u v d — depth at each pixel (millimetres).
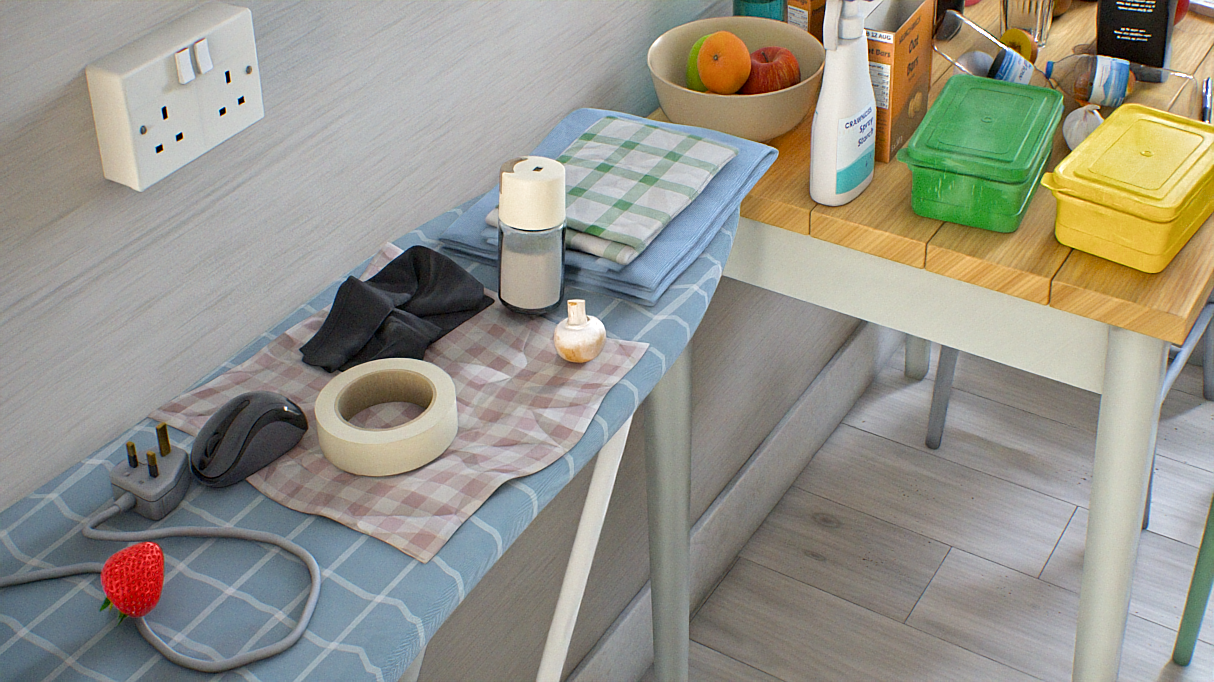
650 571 2219
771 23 1999
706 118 1857
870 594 2495
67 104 1260
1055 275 1677
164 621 1124
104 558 1180
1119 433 1725
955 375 2958
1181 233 1688
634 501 2255
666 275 1458
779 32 1995
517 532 1214
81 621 1127
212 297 1445
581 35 1878
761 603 2487
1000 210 1734
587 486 2127
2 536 1205
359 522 1201
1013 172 1704
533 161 1403
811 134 1794
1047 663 2363
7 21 1196
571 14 1850
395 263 1451
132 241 1349
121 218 1333
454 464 1253
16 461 1293
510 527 1204
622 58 1969
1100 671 1863
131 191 1336
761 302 2483
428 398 1304
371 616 1121
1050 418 2842
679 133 1626
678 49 1995
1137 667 2350
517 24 1762
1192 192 1658
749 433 2552
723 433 2466
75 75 1261
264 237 1487
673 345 1389
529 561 2038
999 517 2631
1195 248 1708
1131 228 1660
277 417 1251
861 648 2401
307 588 1146
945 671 2357
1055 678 2338
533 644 2093
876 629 2432
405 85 1617
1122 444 1729
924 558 2557
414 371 1310
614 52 1950
